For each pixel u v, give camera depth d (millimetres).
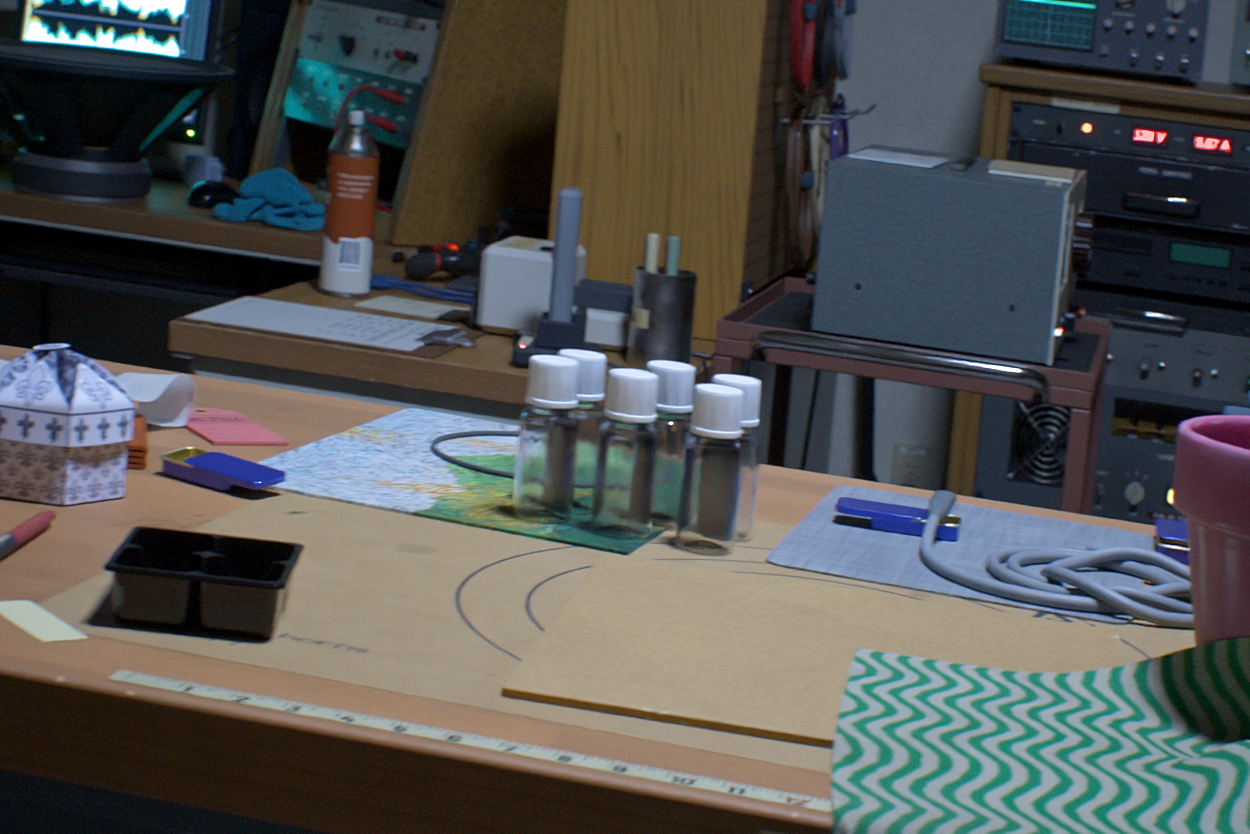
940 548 1654
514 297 3219
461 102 4028
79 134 4140
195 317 3080
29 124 4239
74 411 1500
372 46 4217
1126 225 4025
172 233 4052
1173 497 1329
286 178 4176
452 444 1804
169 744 1175
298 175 4501
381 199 4230
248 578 1356
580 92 3408
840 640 1386
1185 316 3976
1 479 1509
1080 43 4023
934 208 2954
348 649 1281
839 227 2981
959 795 1157
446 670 1265
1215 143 3952
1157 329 3998
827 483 1831
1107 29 4007
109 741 1181
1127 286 4162
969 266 2951
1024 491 4066
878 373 2948
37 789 1256
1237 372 3976
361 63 4236
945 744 1213
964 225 2948
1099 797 1171
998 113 4020
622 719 1217
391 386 3029
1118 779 1190
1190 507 1304
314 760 1159
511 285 3218
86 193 4101
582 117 3411
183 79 4038
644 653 1317
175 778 1175
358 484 1644
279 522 1529
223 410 1830
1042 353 2941
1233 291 3997
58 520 1474
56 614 1284
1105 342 3325
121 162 4143
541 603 1412
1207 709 1309
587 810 1132
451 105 4020
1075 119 3999
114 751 1181
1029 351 2944
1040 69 4038
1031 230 2932
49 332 4926
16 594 1313
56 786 1253
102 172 4114
